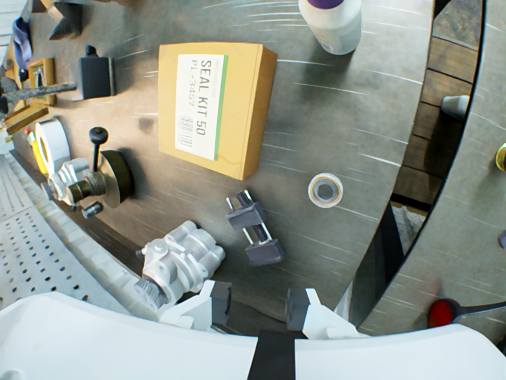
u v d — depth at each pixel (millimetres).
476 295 172
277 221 223
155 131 251
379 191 160
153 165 281
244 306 322
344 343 60
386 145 142
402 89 119
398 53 109
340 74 136
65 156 425
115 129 292
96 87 226
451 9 434
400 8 92
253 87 141
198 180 251
